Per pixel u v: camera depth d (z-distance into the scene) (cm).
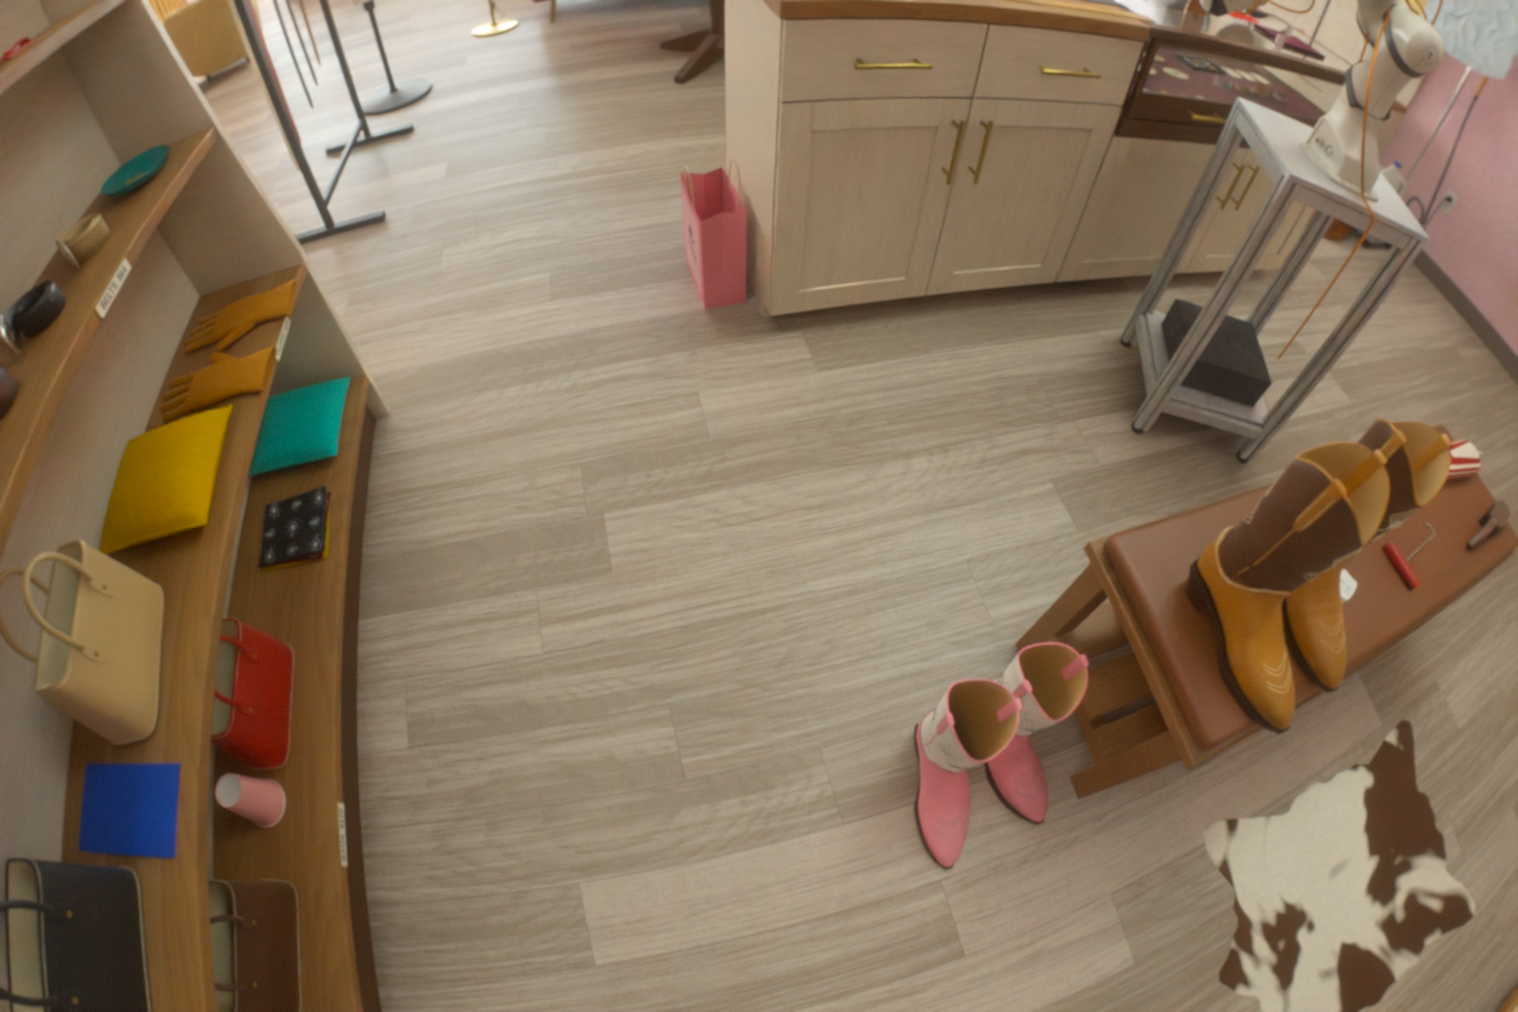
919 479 155.1
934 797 107.4
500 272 195.7
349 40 353.2
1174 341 159.2
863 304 189.3
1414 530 94.8
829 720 123.0
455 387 168.2
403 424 160.8
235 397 98.1
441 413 163.1
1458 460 98.1
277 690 99.1
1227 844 105.5
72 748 61.1
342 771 105.7
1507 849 93.0
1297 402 138.6
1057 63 127.0
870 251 165.0
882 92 127.2
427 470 152.9
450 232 209.0
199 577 78.4
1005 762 110.5
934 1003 92.9
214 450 86.4
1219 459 161.7
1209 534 93.9
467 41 326.8
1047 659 103.0
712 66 290.5
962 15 114.2
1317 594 78.3
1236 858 103.6
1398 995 80.1
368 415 156.5
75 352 56.8
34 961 35.8
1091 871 105.3
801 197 145.8
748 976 96.0
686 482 152.9
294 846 88.7
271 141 265.7
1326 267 225.9
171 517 77.7
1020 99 134.5
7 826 45.2
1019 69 127.3
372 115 271.7
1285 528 65.4
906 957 97.9
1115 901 101.6
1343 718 119.1
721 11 269.4
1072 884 104.1
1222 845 105.5
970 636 133.1
